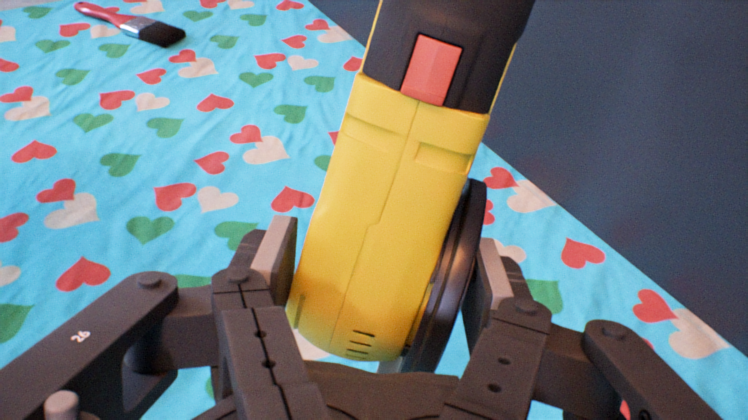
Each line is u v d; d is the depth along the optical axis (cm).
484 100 16.2
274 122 88.8
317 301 17.8
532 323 14.1
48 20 108.1
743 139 55.6
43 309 63.1
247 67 99.6
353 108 16.2
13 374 10.8
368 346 18.3
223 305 13.5
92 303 13.1
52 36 104.0
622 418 14.5
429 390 11.7
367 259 17.1
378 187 16.5
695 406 12.0
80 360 11.4
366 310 17.6
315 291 17.8
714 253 61.8
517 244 72.9
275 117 89.7
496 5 15.1
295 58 102.4
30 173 78.3
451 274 16.6
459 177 16.4
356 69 100.7
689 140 60.1
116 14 107.7
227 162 81.7
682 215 63.5
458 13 15.0
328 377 11.8
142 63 99.0
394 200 16.5
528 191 80.1
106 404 12.1
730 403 58.7
